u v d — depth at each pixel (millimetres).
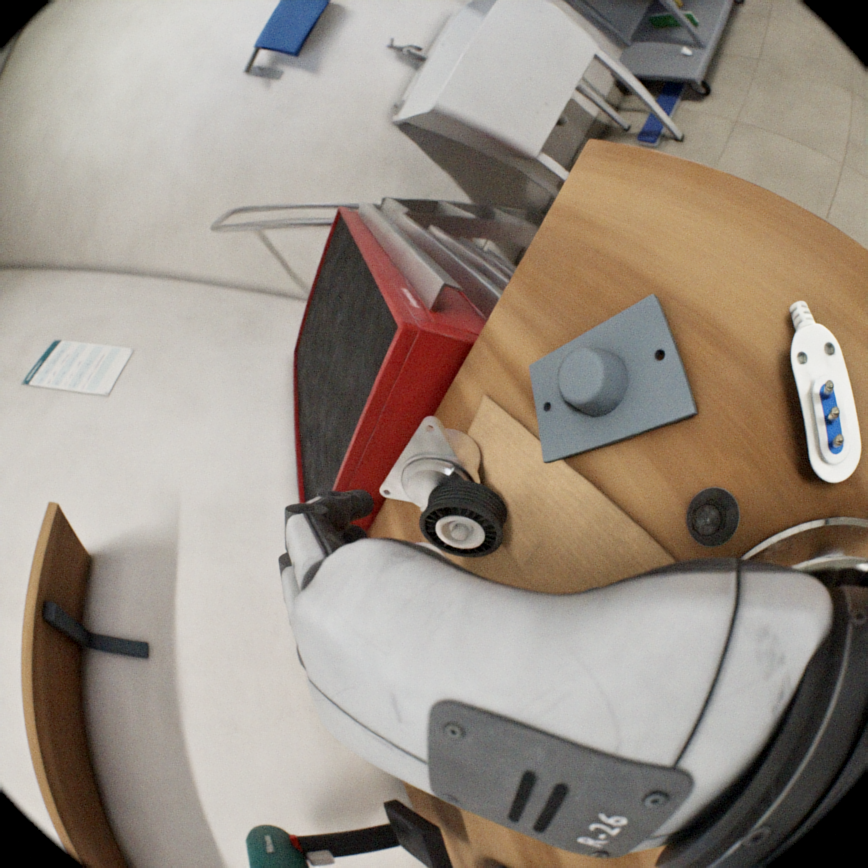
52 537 249
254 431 747
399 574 58
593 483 194
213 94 668
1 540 251
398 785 316
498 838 156
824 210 375
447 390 361
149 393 670
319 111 856
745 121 509
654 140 860
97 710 201
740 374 121
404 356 316
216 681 346
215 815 173
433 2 596
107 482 472
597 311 202
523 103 646
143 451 563
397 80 836
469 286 456
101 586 345
